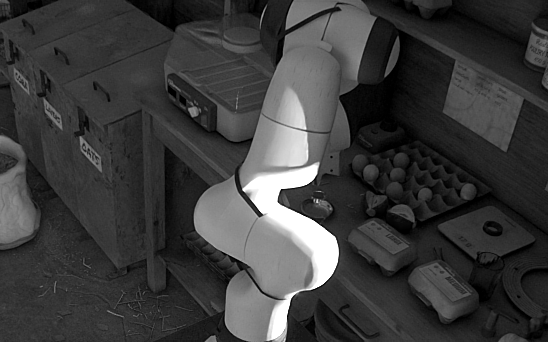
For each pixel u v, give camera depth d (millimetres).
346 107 1416
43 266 2917
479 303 1603
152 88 2271
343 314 1678
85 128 2557
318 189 1894
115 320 2712
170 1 3145
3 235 2905
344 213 1822
